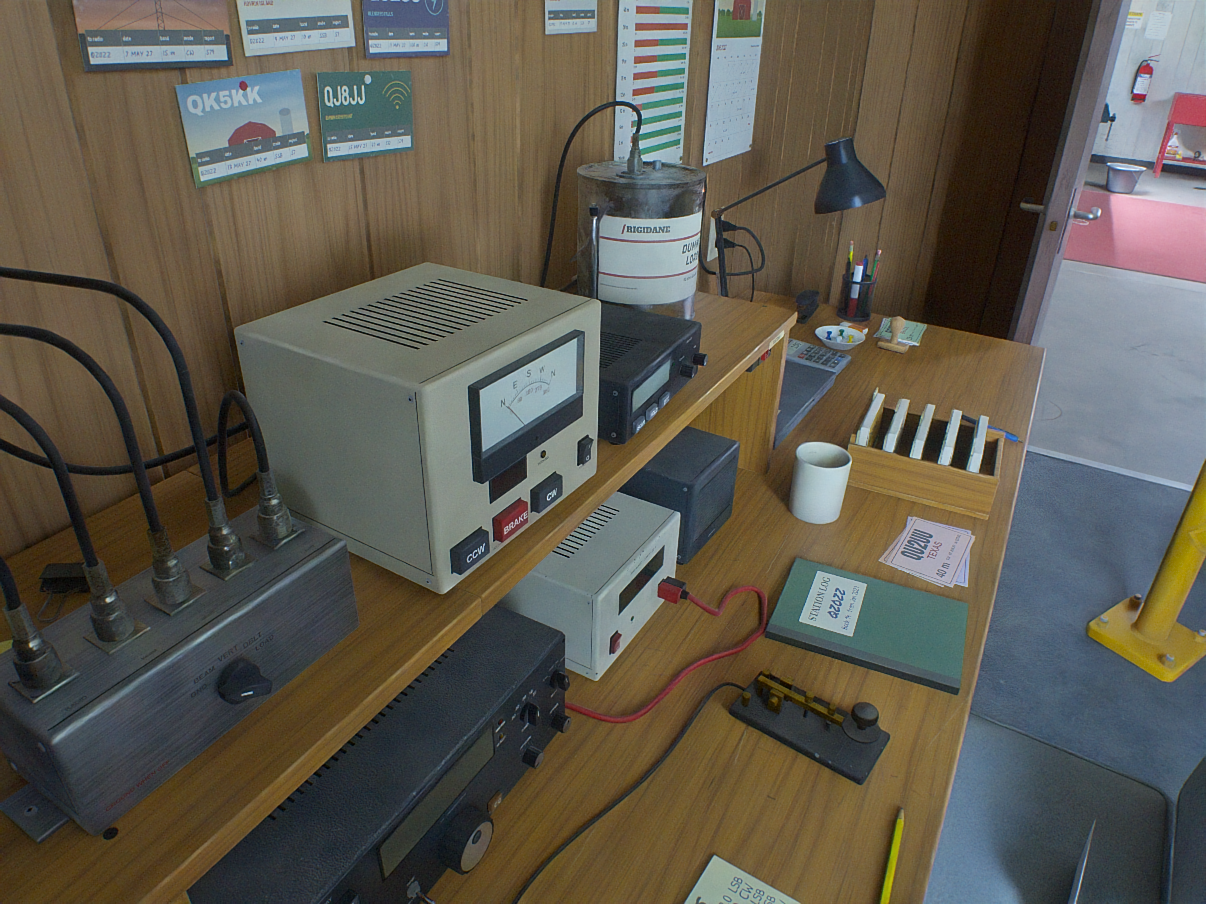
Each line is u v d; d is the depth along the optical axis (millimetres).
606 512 962
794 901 665
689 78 1549
